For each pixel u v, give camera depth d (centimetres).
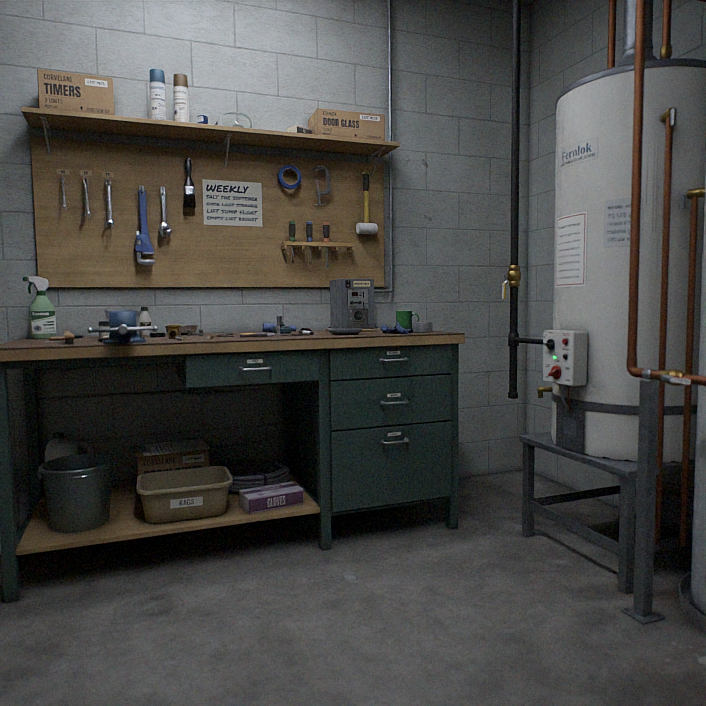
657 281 200.5
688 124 196.2
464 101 321.3
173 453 249.6
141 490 219.3
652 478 182.0
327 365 234.5
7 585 199.6
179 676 159.1
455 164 322.1
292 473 295.3
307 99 290.6
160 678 158.4
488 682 155.0
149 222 267.1
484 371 338.2
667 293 195.8
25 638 178.5
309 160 291.2
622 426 207.8
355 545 244.5
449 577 214.9
